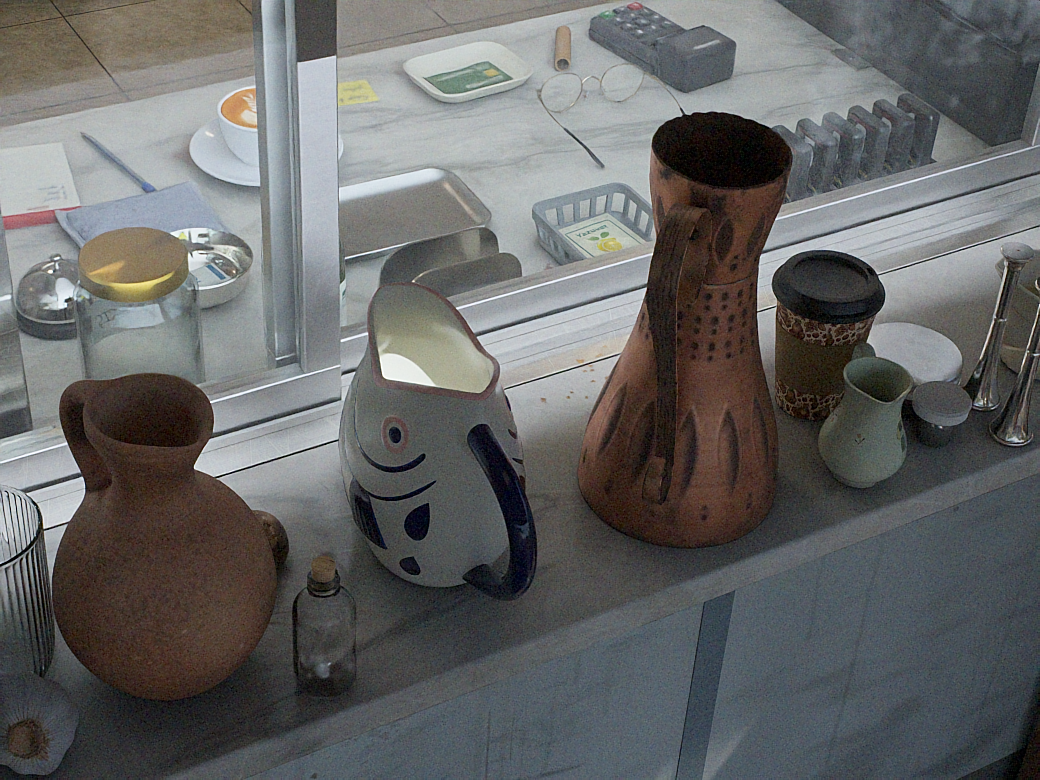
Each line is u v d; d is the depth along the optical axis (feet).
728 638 5.696
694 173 3.855
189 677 3.425
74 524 3.421
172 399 3.378
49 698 3.368
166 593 3.325
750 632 5.742
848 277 4.302
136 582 3.318
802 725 6.258
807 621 5.881
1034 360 4.284
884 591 6.024
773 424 4.062
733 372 3.875
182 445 3.391
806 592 5.777
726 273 3.729
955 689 6.694
